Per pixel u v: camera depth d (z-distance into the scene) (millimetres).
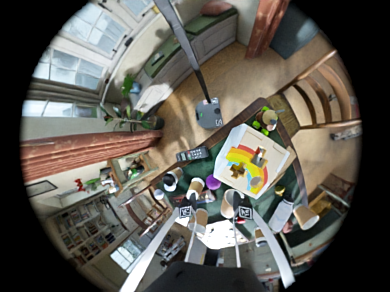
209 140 330
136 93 858
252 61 660
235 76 799
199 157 325
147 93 906
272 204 233
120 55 492
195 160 362
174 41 530
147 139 1020
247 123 266
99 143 426
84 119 465
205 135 1049
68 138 211
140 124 1272
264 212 248
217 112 799
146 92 871
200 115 885
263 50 499
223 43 677
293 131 336
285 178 210
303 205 139
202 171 355
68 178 349
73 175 409
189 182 387
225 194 290
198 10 333
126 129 958
